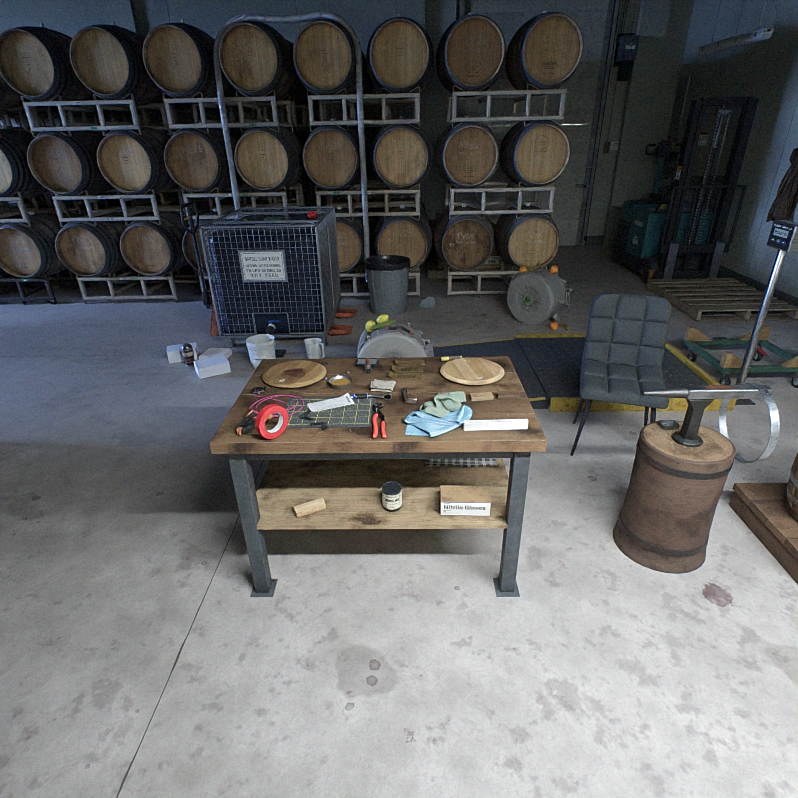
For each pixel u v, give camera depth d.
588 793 1.533
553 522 2.592
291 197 7.215
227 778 1.587
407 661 1.927
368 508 2.133
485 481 2.282
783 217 5.365
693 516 2.161
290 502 2.178
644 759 1.613
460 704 1.779
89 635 2.054
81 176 5.437
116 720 1.752
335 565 2.362
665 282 6.113
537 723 1.717
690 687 1.817
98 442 3.358
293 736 1.694
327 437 1.842
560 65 4.969
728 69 6.429
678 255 6.306
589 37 7.334
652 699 1.781
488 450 1.822
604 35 7.318
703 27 6.959
